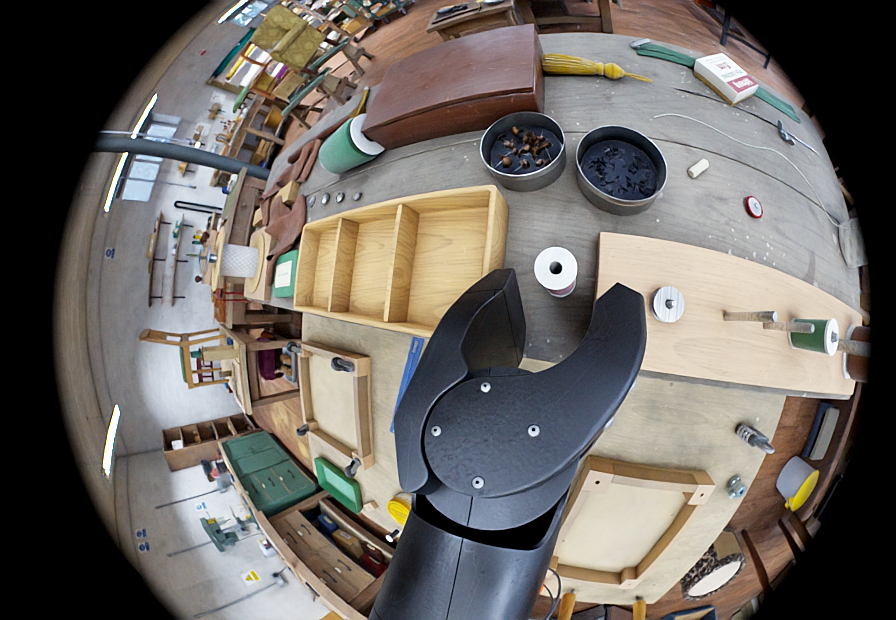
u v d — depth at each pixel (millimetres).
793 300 70
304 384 768
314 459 795
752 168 84
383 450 647
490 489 60
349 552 1451
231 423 2584
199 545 690
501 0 414
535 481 58
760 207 86
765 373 90
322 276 323
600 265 159
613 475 332
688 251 126
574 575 354
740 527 411
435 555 56
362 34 1858
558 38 154
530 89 138
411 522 72
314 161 360
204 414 2307
